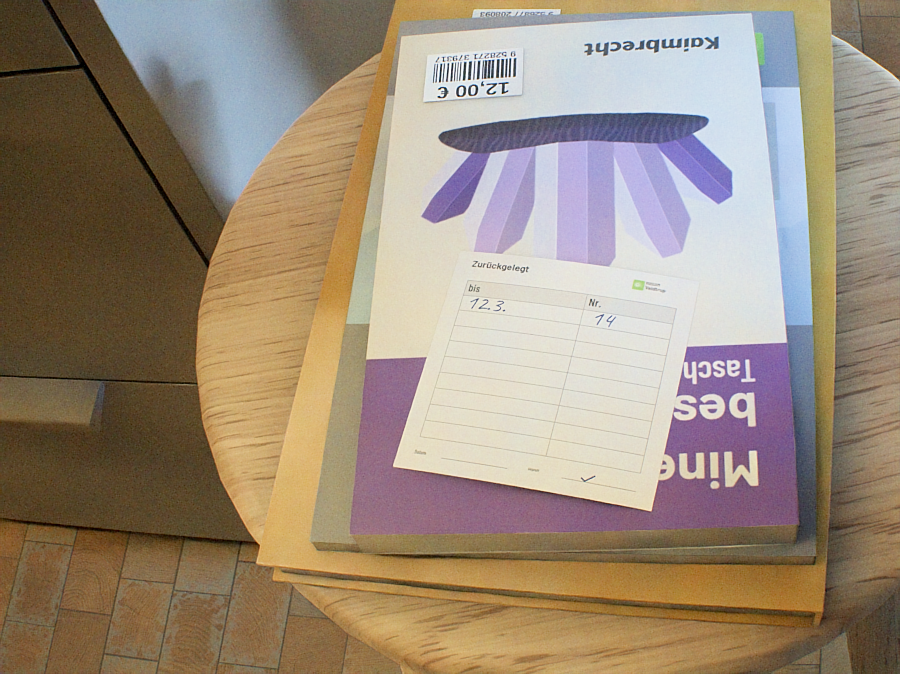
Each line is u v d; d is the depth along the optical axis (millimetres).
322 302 426
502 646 374
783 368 357
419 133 424
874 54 1233
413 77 438
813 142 423
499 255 392
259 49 659
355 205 444
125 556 1105
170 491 982
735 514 338
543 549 358
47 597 1098
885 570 363
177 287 685
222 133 616
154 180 597
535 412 363
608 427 357
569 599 374
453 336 382
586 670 365
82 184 604
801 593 347
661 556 355
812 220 407
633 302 375
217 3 602
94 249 660
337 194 472
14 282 704
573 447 355
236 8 626
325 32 763
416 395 374
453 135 421
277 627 1047
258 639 1044
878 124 443
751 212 385
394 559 376
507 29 441
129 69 521
